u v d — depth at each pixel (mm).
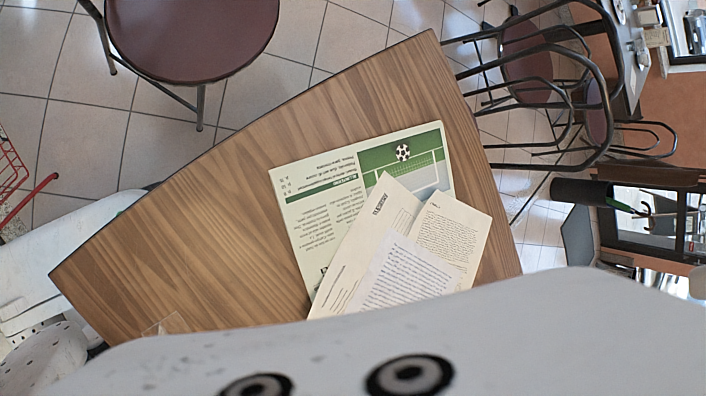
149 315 359
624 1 1093
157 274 361
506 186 1829
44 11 665
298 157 438
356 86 467
